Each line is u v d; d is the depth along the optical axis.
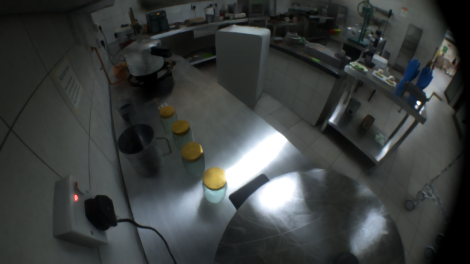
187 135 0.632
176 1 2.335
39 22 0.238
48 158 0.188
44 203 0.141
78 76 0.463
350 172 1.113
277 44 1.614
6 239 0.067
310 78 1.398
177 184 0.489
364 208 0.144
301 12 3.196
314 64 1.263
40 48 0.237
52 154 0.203
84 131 0.376
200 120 0.685
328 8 3.456
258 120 0.645
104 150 0.482
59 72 0.314
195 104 0.768
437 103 1.375
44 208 0.137
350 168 1.139
